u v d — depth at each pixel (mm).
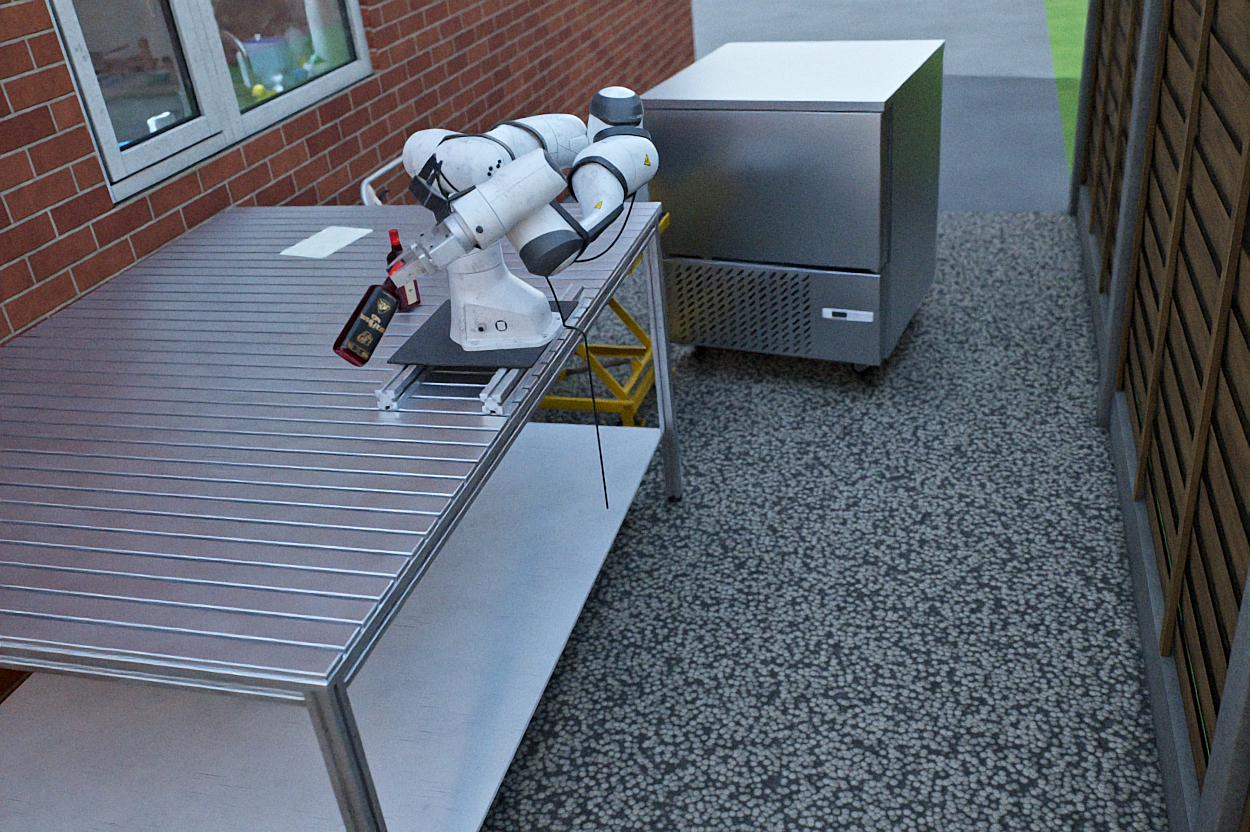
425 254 1759
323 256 2829
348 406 2081
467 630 2555
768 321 3784
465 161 1950
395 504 1765
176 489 1877
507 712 2310
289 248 2910
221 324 2500
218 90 3322
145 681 1541
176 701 2445
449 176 1981
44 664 1589
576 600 2610
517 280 2152
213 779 2230
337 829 2086
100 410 2178
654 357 3117
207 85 3262
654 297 3035
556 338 2238
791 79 3609
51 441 2080
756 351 3862
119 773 2272
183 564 1678
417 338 2206
